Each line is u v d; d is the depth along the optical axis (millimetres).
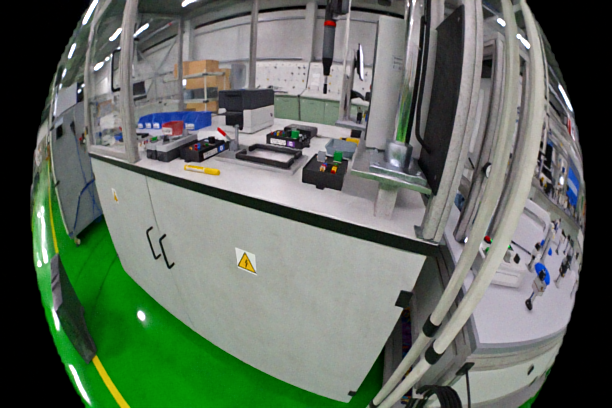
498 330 309
